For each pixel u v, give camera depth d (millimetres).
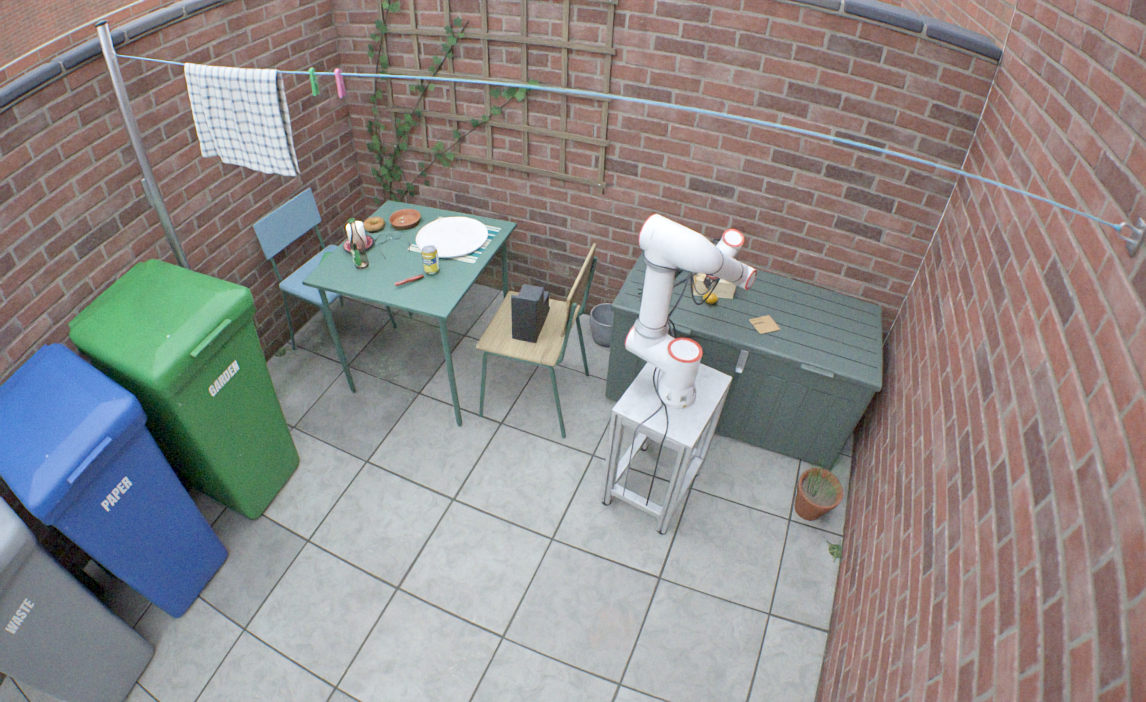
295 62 2483
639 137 2479
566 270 3156
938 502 1472
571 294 2157
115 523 1501
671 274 1779
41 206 1539
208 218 2329
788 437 2527
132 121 1696
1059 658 690
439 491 2464
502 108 2639
